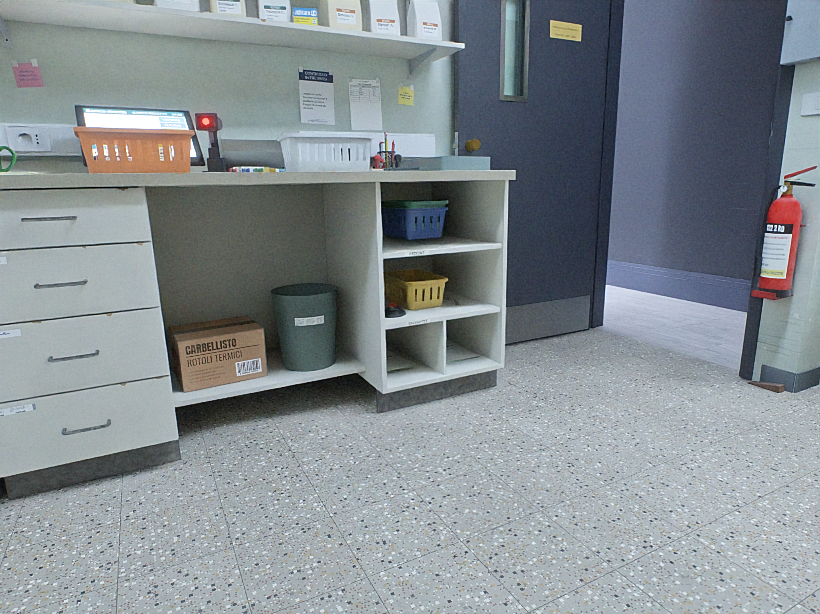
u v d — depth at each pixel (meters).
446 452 1.685
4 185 1.255
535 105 2.539
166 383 1.541
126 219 1.409
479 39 2.334
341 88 2.200
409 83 2.336
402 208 2.006
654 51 3.737
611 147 2.881
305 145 1.638
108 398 1.476
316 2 2.086
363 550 1.237
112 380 1.471
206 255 2.071
